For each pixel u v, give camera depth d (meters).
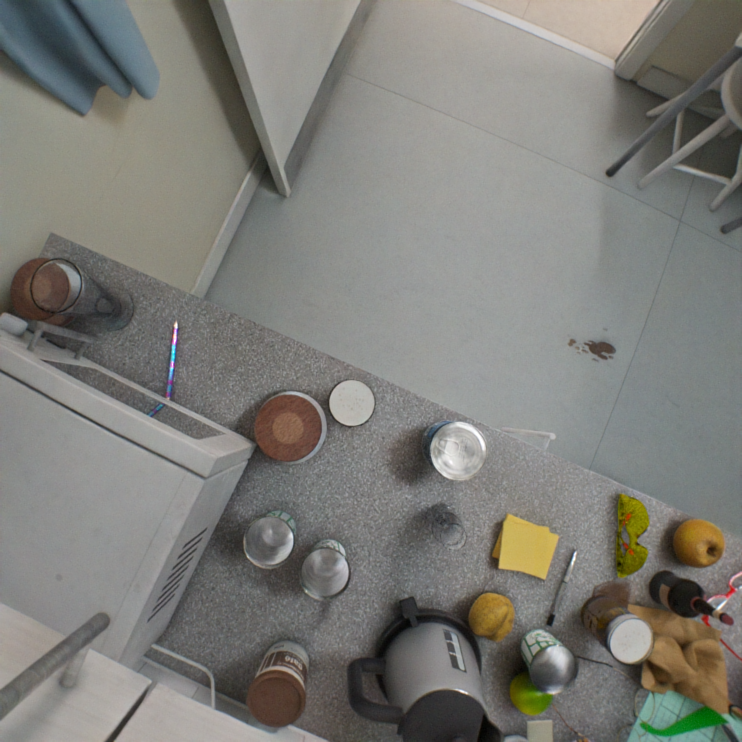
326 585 0.835
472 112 1.910
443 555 0.885
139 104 1.057
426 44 1.935
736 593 0.878
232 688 0.865
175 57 1.098
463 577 0.882
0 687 0.304
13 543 0.623
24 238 0.908
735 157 1.899
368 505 0.893
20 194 0.851
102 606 0.617
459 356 1.830
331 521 0.890
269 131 1.442
